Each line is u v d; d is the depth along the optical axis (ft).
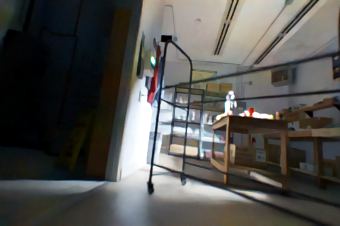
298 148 12.990
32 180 3.761
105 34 8.633
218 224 2.817
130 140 5.268
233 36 11.402
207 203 3.729
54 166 5.041
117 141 4.452
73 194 3.231
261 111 14.769
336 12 8.808
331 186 9.823
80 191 3.423
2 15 1.548
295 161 11.143
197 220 2.846
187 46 13.397
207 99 14.103
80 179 4.174
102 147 4.734
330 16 9.068
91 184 3.910
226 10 9.086
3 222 2.199
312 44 11.298
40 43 7.540
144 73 6.091
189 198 3.890
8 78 6.738
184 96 15.728
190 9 9.617
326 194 7.134
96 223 2.351
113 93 5.003
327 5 8.468
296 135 10.063
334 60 10.663
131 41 4.956
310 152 11.807
